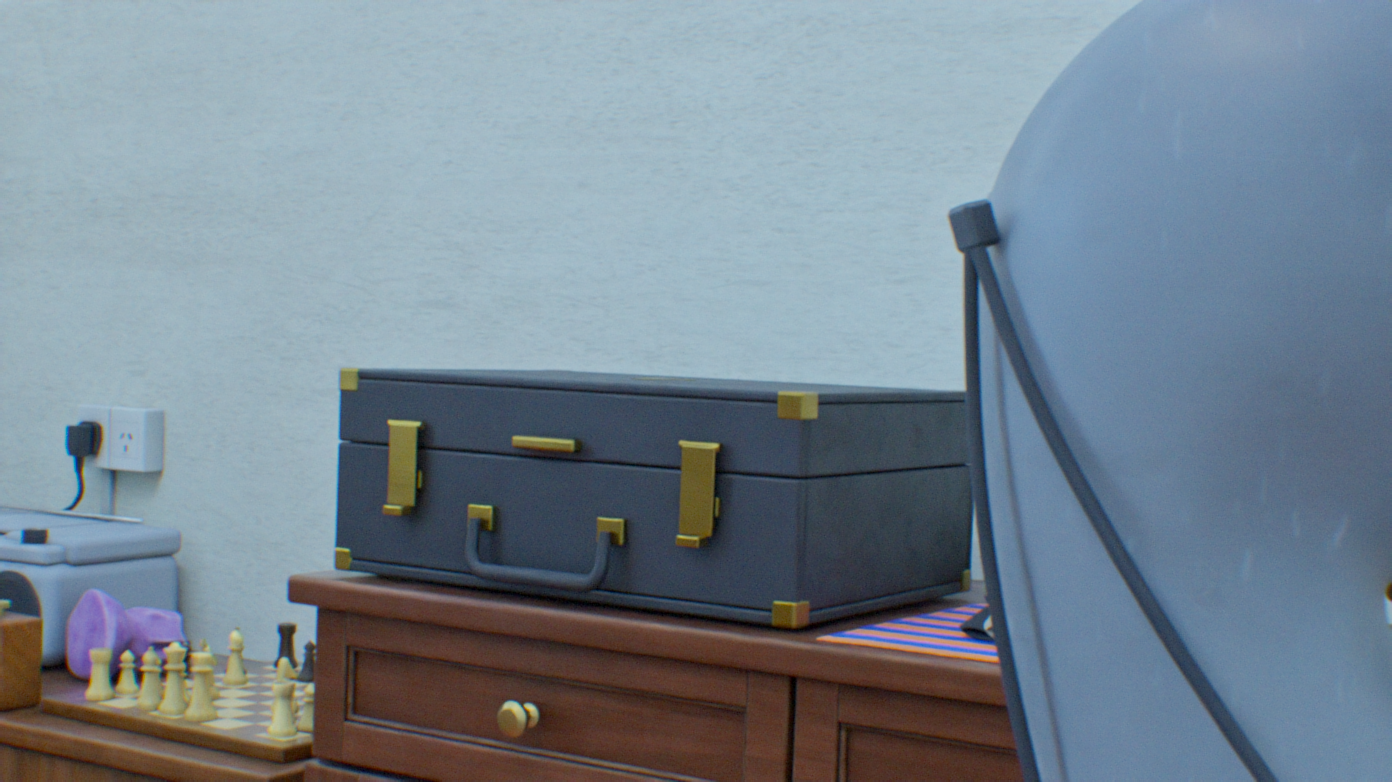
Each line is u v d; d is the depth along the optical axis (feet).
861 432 4.797
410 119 6.982
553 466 4.934
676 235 6.378
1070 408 1.577
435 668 5.110
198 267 7.565
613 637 4.720
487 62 6.791
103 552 7.132
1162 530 1.538
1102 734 1.590
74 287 7.949
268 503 7.376
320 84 7.213
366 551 5.275
